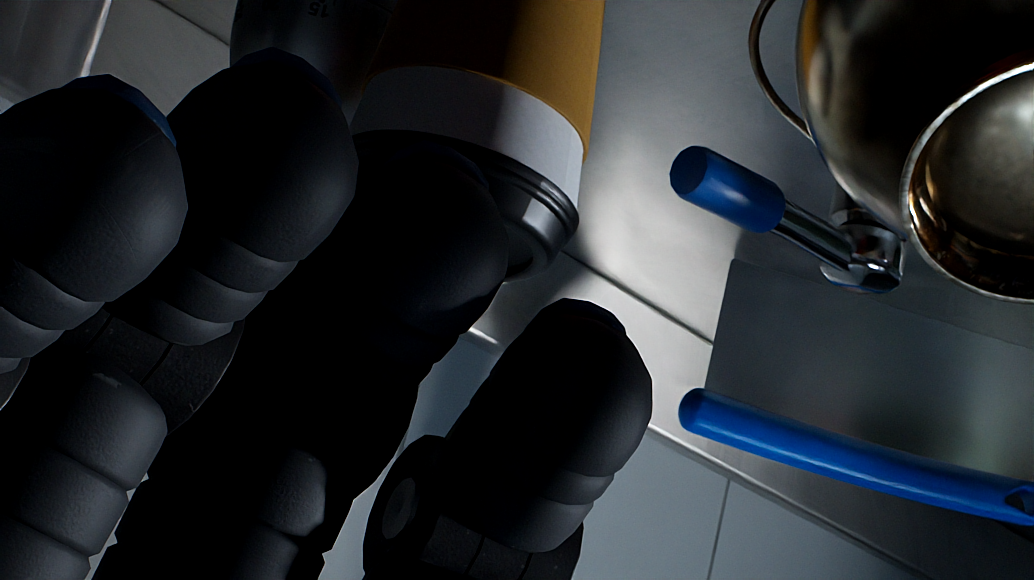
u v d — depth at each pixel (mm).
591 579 759
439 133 419
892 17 367
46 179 136
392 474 213
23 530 164
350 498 200
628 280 747
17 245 137
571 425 196
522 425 197
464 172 192
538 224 434
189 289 167
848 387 704
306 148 164
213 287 168
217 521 187
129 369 171
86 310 145
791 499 850
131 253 141
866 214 538
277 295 191
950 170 382
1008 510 709
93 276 141
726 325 692
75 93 141
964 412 718
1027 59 349
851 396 704
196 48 588
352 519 656
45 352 165
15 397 164
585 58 450
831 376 703
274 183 163
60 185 136
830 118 393
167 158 143
